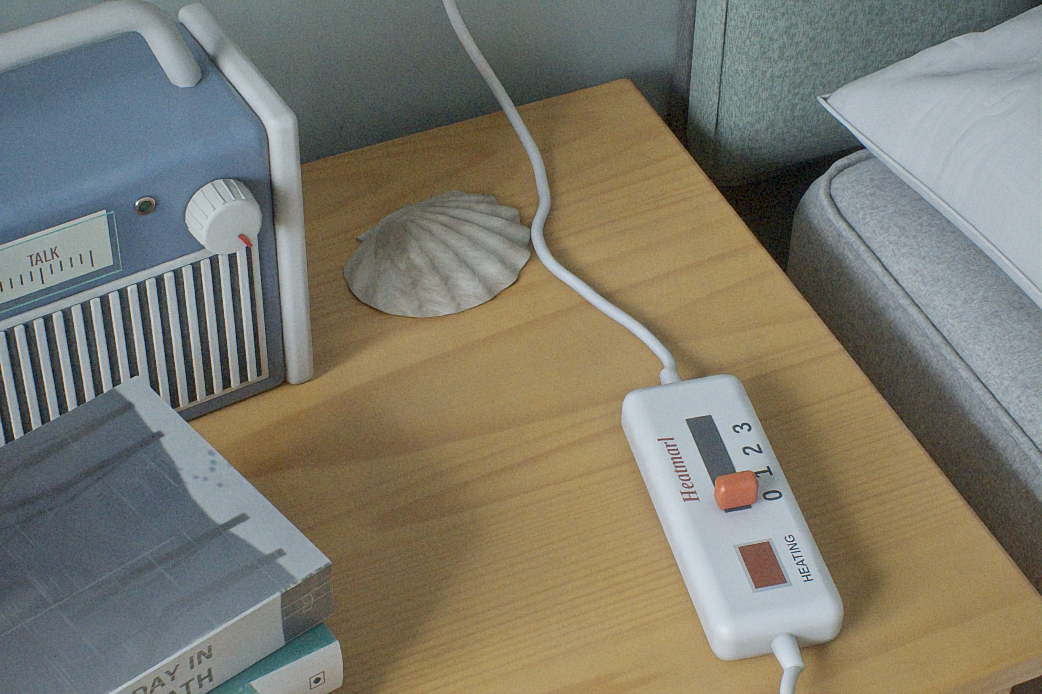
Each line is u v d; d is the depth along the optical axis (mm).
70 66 1027
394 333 1133
